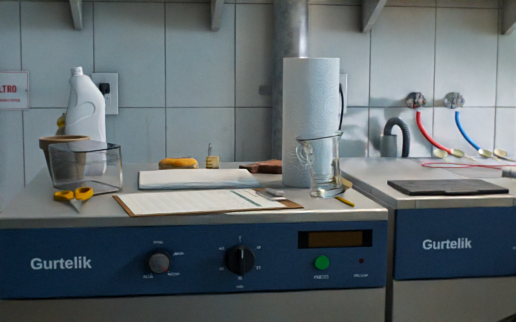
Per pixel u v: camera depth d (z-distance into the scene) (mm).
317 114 1671
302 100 1671
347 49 2305
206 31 2242
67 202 1496
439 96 2361
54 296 1377
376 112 2341
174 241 1395
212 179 1718
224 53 2257
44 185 1704
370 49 2316
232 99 2276
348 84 2319
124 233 1381
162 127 2259
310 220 1425
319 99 1668
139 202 1478
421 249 1578
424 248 1579
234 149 2296
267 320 1440
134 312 1404
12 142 2205
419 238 1575
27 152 2214
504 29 2343
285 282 1432
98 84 2205
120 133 2244
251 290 1426
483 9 2348
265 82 2283
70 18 2186
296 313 1447
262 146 2305
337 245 1436
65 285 1377
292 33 2166
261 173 1910
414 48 2333
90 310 1393
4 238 1353
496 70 2378
